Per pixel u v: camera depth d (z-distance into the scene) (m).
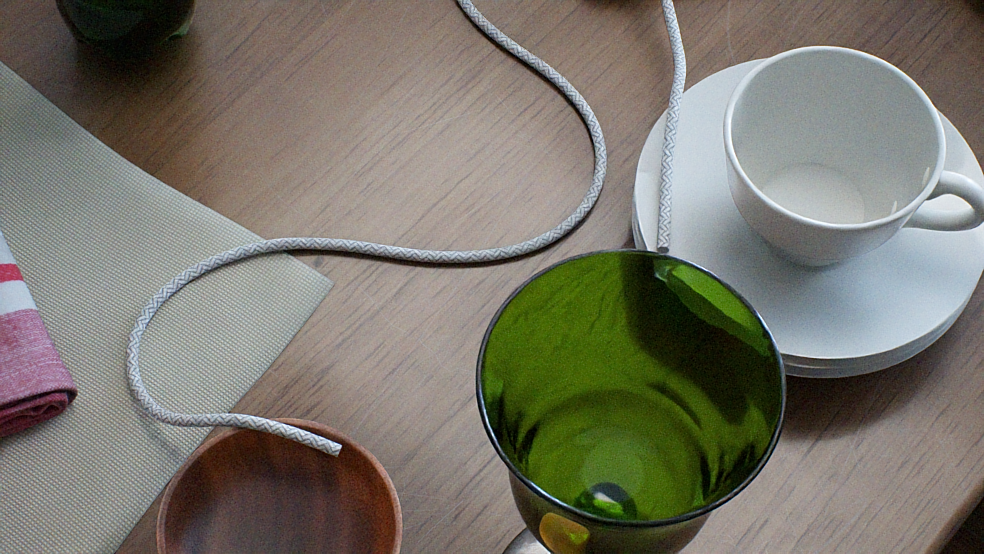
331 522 0.767
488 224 0.846
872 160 0.816
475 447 0.793
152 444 0.788
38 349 0.788
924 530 0.782
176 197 0.846
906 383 0.814
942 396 0.812
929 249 0.810
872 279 0.805
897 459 0.797
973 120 0.882
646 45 0.896
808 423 0.804
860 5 0.912
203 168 0.855
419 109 0.874
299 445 0.773
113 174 0.851
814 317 0.792
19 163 0.852
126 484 0.779
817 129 0.821
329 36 0.892
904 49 0.900
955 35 0.905
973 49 0.902
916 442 0.801
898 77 0.790
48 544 0.765
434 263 0.835
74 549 0.764
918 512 0.785
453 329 0.819
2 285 0.804
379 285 0.829
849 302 0.798
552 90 0.882
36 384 0.776
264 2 0.901
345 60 0.886
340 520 0.767
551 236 0.838
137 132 0.863
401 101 0.876
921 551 0.777
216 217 0.842
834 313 0.794
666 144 0.819
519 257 0.838
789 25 0.905
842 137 0.821
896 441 0.801
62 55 0.882
